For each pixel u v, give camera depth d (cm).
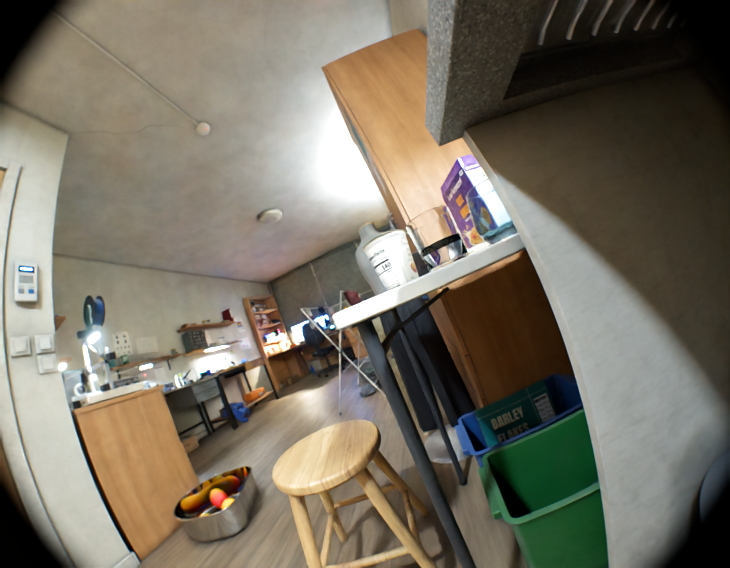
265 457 148.6
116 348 194.9
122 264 235.4
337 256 554.3
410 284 27.7
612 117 19.7
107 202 150.7
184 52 90.5
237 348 392.5
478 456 48.8
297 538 64.4
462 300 82.0
